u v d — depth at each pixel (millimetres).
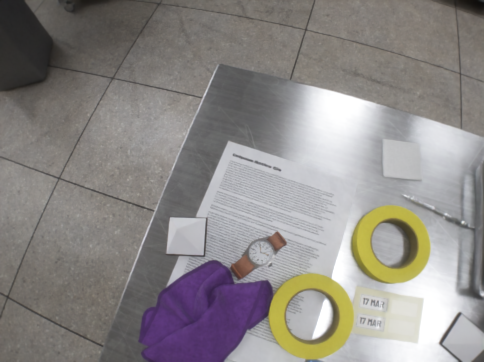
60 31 1903
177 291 464
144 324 450
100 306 1299
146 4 1945
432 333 430
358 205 506
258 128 561
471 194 505
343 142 547
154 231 502
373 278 460
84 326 1269
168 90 1682
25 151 1586
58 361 1213
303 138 552
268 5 1895
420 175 518
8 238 1416
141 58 1773
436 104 1605
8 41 1406
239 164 538
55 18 1957
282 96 584
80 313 1289
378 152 538
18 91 1740
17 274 1352
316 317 448
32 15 1615
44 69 1739
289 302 435
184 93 1671
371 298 452
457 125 1557
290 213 505
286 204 511
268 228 498
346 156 537
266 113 572
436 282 457
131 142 1577
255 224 501
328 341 414
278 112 572
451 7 1888
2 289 1327
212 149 550
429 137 546
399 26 1815
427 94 1629
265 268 477
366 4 1888
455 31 1804
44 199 1484
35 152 1581
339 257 478
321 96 582
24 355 1219
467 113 1582
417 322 436
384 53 1736
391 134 550
